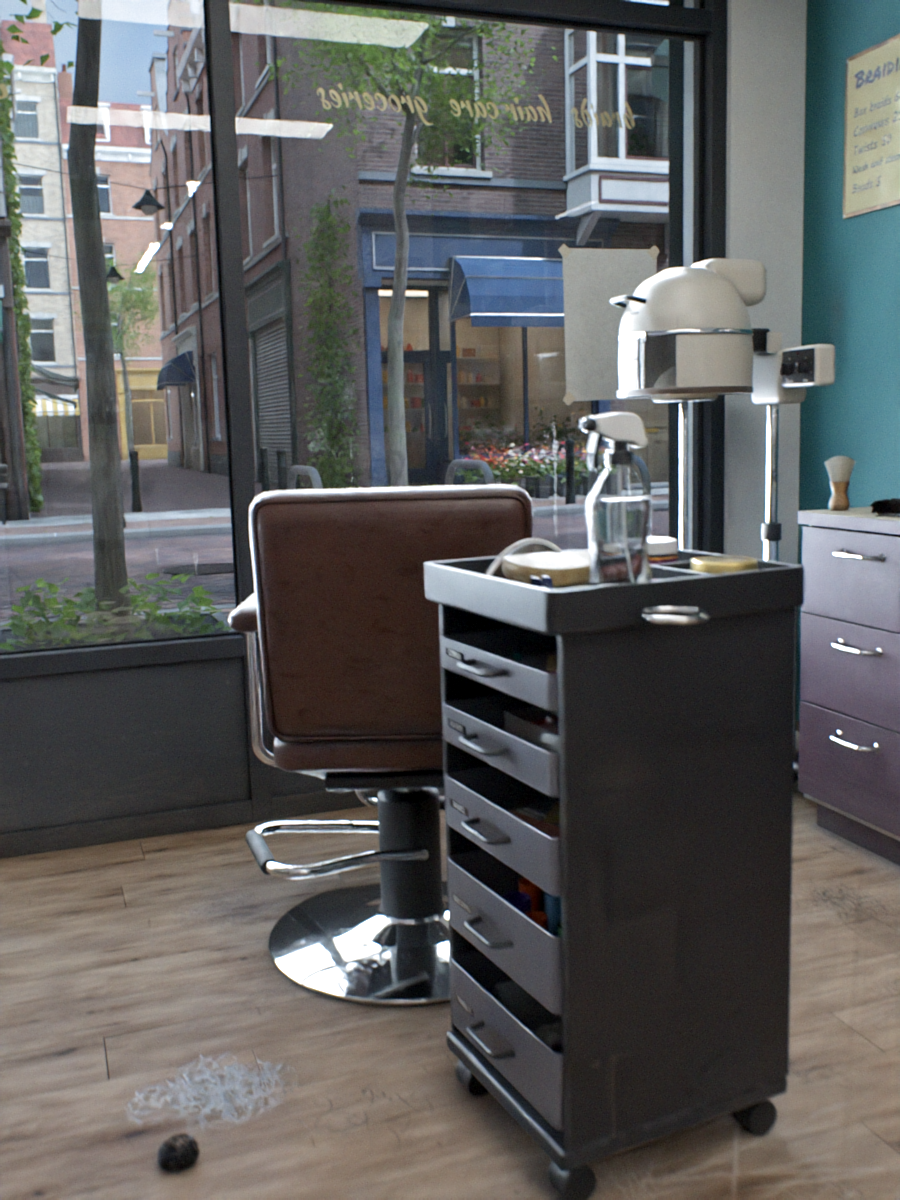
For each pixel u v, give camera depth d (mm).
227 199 2783
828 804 2758
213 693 2942
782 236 3317
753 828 1537
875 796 2567
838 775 2683
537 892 1705
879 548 2495
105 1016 2017
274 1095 1763
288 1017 1998
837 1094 1726
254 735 2115
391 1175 1566
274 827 2302
